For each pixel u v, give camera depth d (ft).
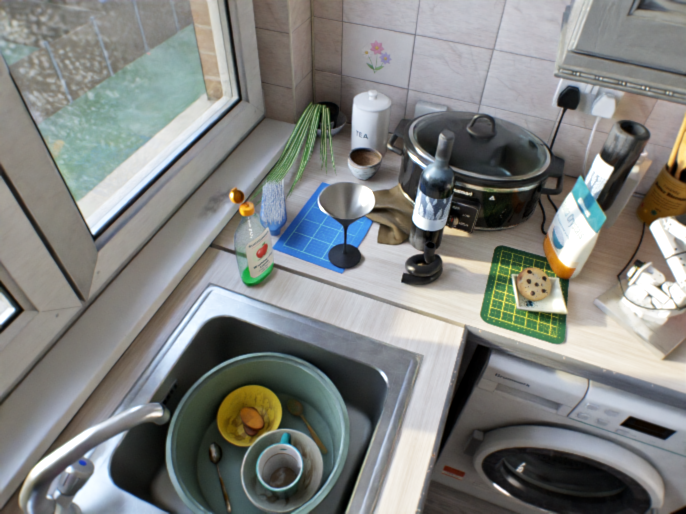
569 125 3.992
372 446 2.605
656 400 2.954
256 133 4.396
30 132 2.197
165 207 3.379
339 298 3.305
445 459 4.677
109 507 2.348
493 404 3.631
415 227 3.497
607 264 3.590
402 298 3.319
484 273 3.496
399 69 4.207
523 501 4.361
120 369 2.886
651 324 3.143
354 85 4.486
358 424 3.260
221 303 3.239
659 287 3.094
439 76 4.117
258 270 3.262
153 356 2.955
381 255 3.591
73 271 2.713
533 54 3.702
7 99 2.040
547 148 3.643
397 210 3.824
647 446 3.282
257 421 3.134
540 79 3.816
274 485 2.857
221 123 3.815
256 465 2.900
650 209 3.812
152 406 2.137
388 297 3.322
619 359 3.024
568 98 3.654
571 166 4.243
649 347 3.058
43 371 2.698
